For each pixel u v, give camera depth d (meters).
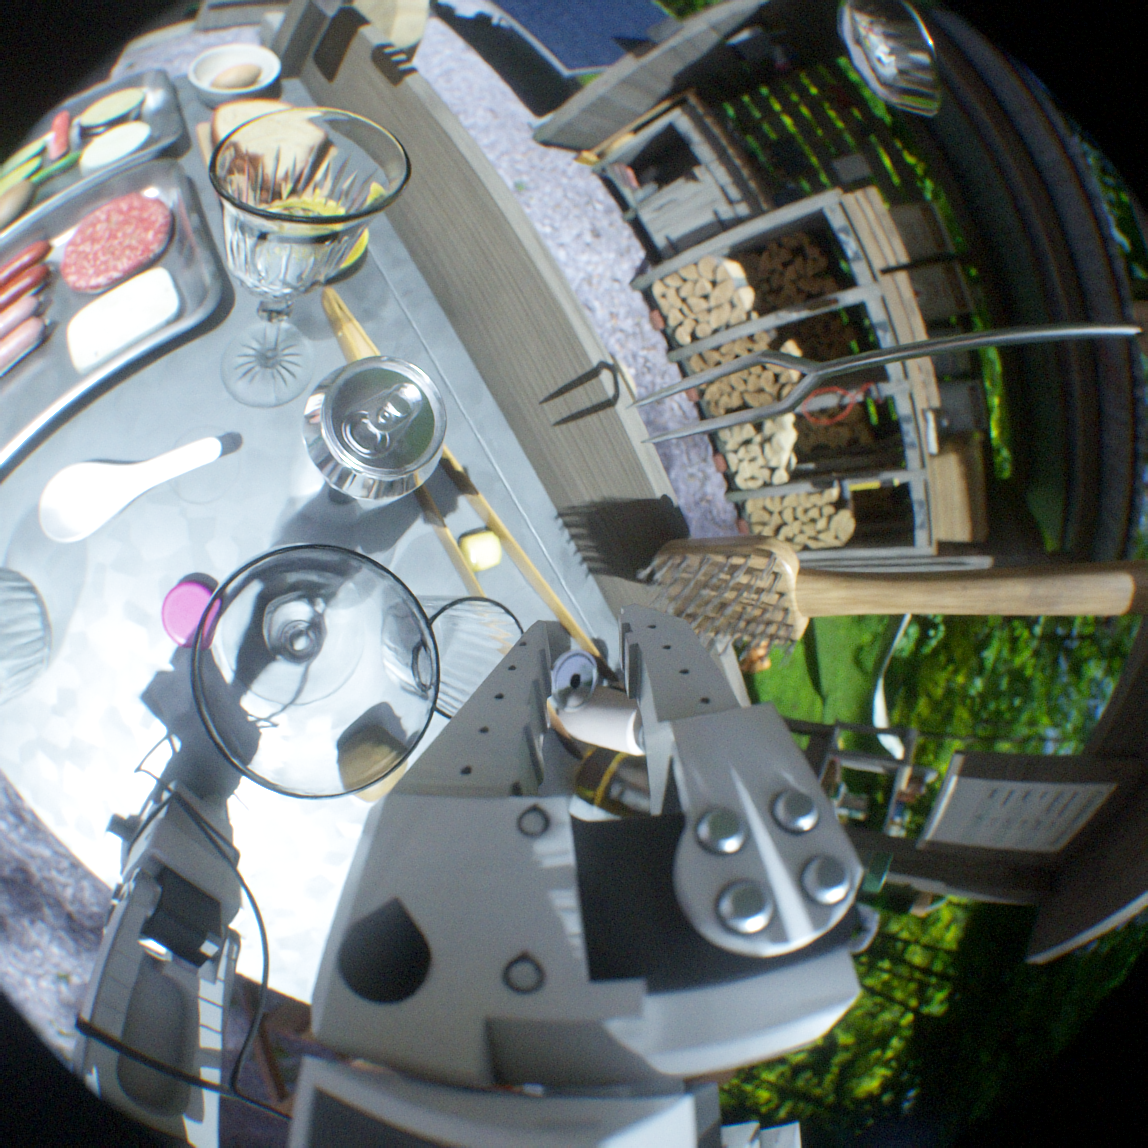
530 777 0.075
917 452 1.401
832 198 0.939
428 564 0.288
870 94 0.943
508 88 1.273
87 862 0.097
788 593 0.205
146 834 0.092
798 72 0.729
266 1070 0.311
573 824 0.050
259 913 0.101
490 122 1.230
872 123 0.782
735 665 0.363
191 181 0.124
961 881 0.231
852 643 5.147
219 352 0.182
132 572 0.155
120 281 0.112
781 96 0.967
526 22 0.758
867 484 1.631
